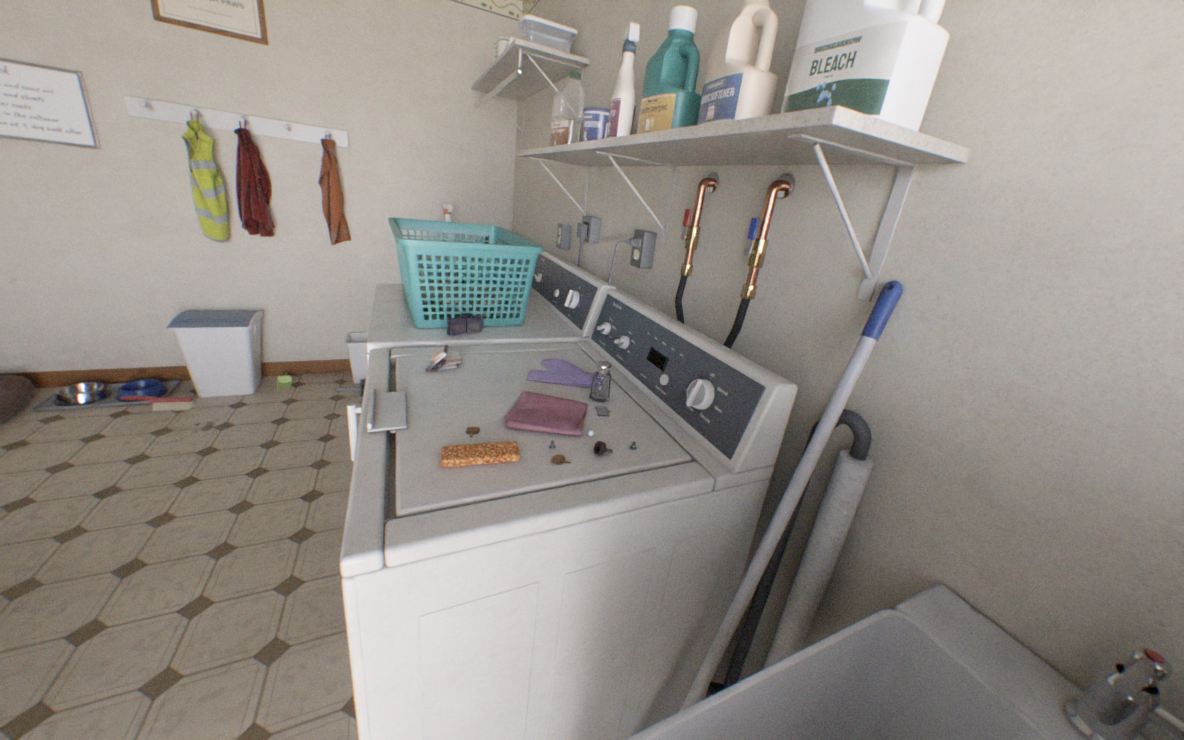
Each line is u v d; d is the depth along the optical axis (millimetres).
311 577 1433
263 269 2486
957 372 615
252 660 1179
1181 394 438
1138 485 466
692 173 1149
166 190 2199
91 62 1949
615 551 675
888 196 693
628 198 1472
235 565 1440
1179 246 436
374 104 2437
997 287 570
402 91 2471
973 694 505
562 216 2068
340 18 2252
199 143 2095
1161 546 453
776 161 836
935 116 629
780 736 535
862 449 694
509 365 1056
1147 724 466
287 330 2643
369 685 559
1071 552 515
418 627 560
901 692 575
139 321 2333
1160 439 451
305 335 2694
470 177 2779
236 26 2097
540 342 1282
